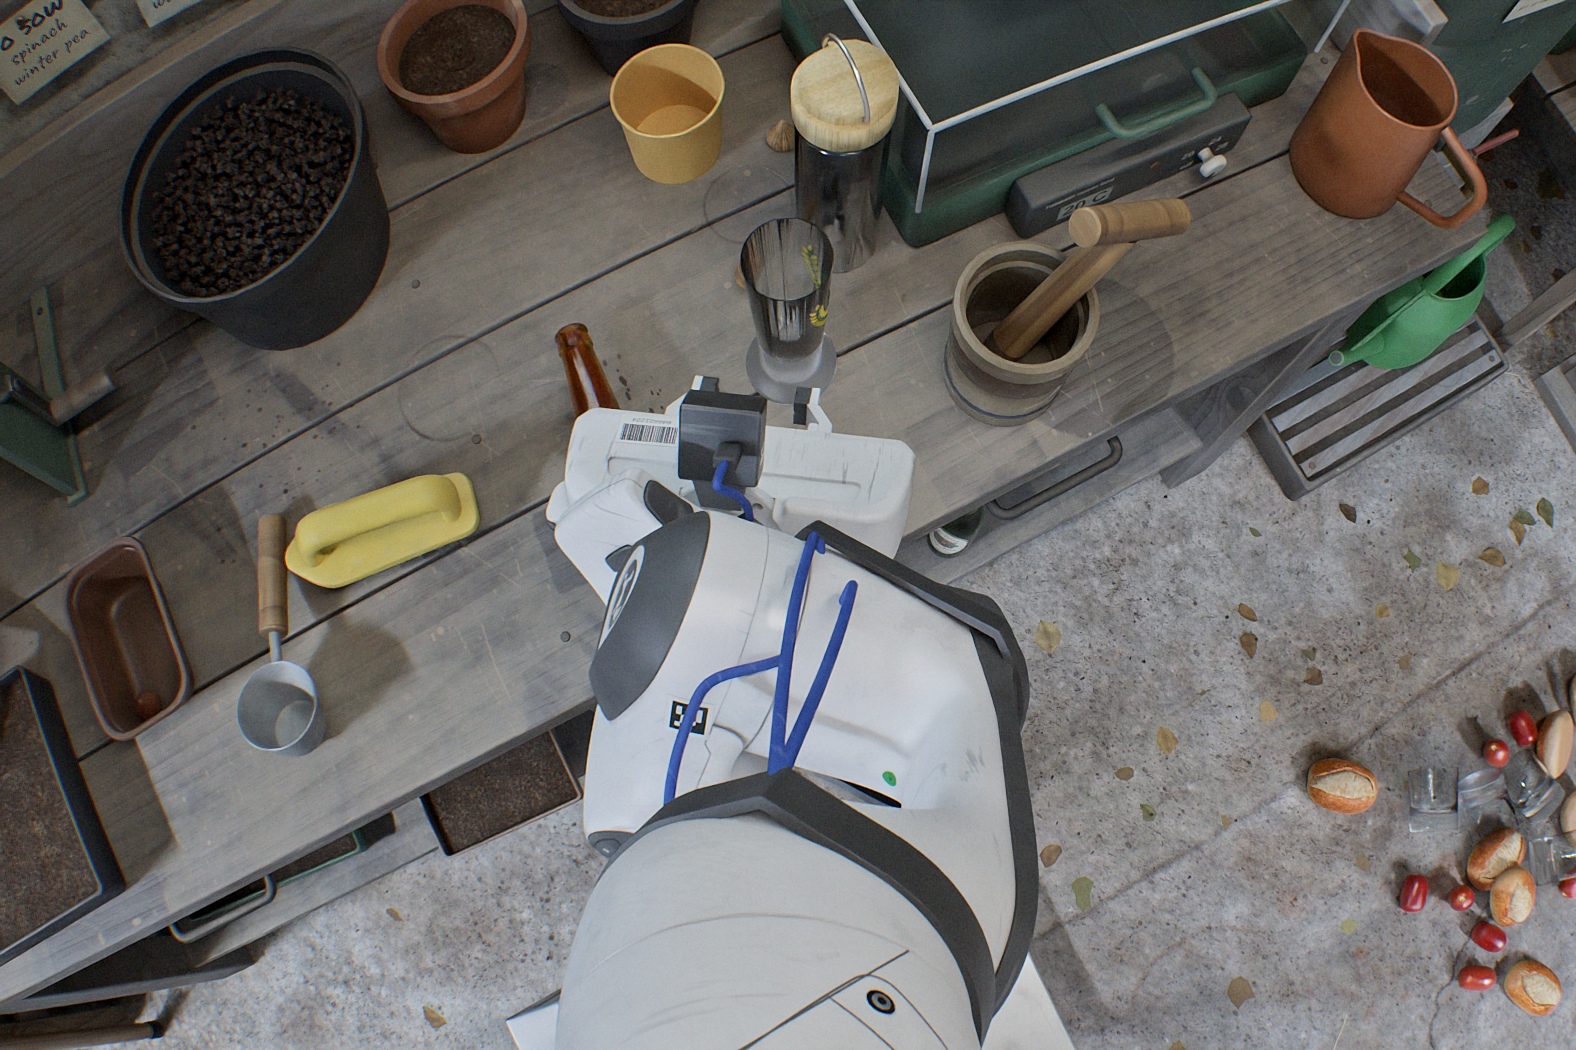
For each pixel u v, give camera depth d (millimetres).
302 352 877
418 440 873
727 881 277
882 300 961
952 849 354
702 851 290
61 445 790
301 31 825
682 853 290
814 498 675
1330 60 1100
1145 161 969
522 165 951
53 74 672
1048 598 1786
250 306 764
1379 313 1785
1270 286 1016
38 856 685
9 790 693
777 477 682
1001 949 351
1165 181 1030
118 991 1068
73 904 681
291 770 785
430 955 1500
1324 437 1849
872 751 503
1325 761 1745
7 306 825
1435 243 1056
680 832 302
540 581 859
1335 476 1876
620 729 510
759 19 1022
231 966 1360
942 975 284
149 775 760
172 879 740
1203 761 1749
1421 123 1007
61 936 702
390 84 832
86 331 848
